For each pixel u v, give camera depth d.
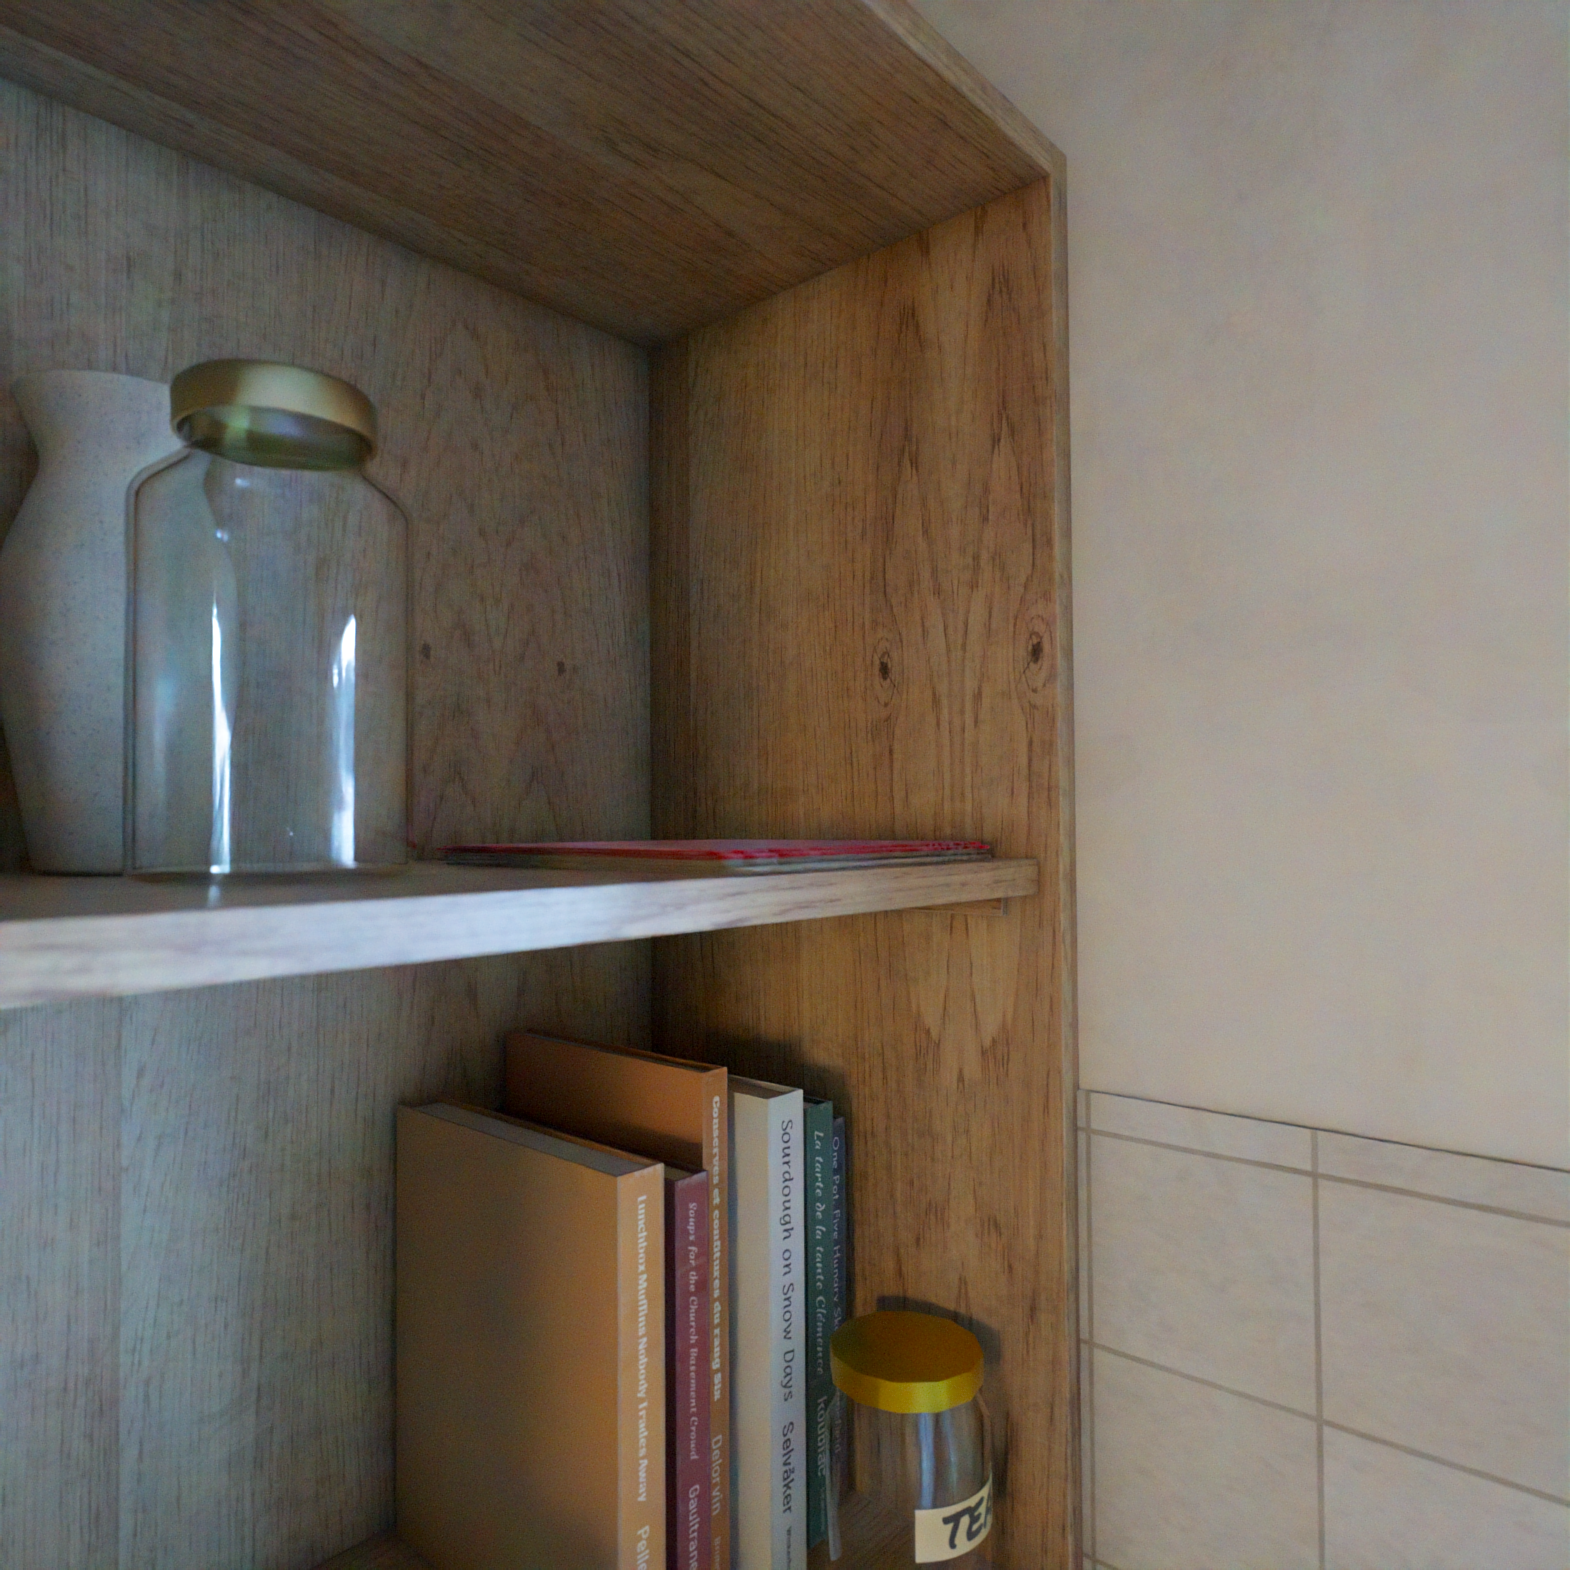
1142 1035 0.547
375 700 0.617
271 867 0.522
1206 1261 0.522
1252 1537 0.506
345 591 0.605
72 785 0.433
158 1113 0.529
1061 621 0.565
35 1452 0.489
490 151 0.545
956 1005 0.600
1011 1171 0.576
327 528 0.598
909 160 0.554
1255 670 0.513
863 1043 0.642
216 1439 0.546
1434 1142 0.462
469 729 0.662
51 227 0.503
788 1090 0.583
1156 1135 0.539
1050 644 0.564
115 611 0.432
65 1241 0.499
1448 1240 0.455
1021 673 0.575
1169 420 0.542
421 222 0.609
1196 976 0.530
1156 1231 0.538
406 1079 0.627
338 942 0.285
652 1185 0.499
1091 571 0.569
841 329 0.659
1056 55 0.585
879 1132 0.634
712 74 0.490
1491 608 0.450
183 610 0.449
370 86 0.496
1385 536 0.477
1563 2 0.436
